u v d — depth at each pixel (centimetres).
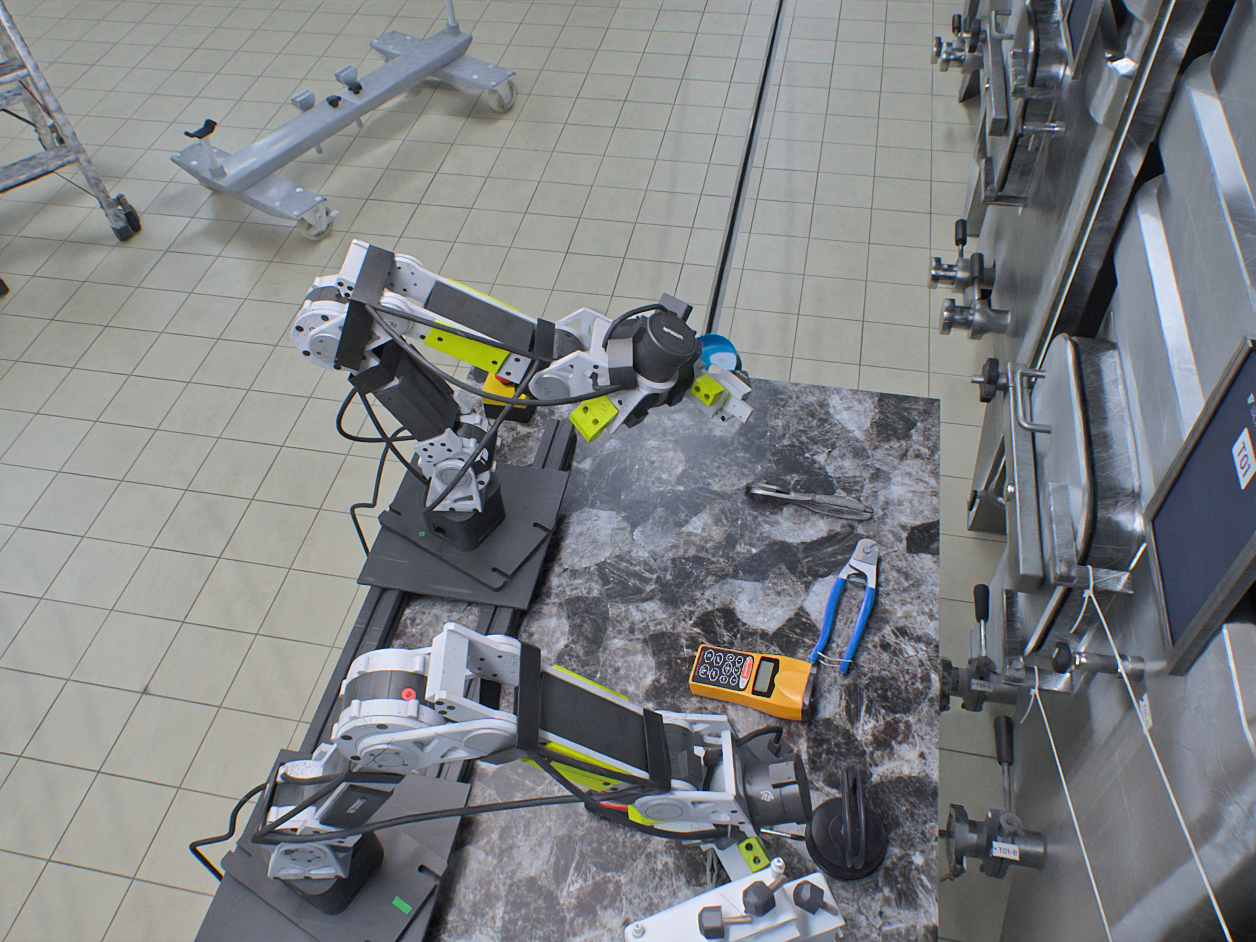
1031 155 205.6
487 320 107.7
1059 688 137.6
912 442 147.7
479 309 108.1
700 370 118.9
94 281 311.4
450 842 107.4
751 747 99.1
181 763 205.5
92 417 272.3
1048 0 205.0
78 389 279.8
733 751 89.5
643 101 366.9
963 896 182.0
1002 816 138.2
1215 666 90.1
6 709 215.4
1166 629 98.9
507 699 123.3
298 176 344.7
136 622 228.4
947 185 324.7
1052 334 155.0
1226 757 86.1
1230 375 91.7
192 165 324.4
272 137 324.0
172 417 271.0
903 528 137.6
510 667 80.3
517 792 115.6
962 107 354.8
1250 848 85.4
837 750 117.2
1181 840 98.0
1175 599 98.9
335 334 105.7
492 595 127.8
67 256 320.5
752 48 389.0
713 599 131.5
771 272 299.9
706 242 310.7
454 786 111.5
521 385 105.6
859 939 103.7
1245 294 93.9
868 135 345.8
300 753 114.9
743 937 70.4
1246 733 83.2
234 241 321.8
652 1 418.7
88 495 254.1
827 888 77.0
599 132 354.5
